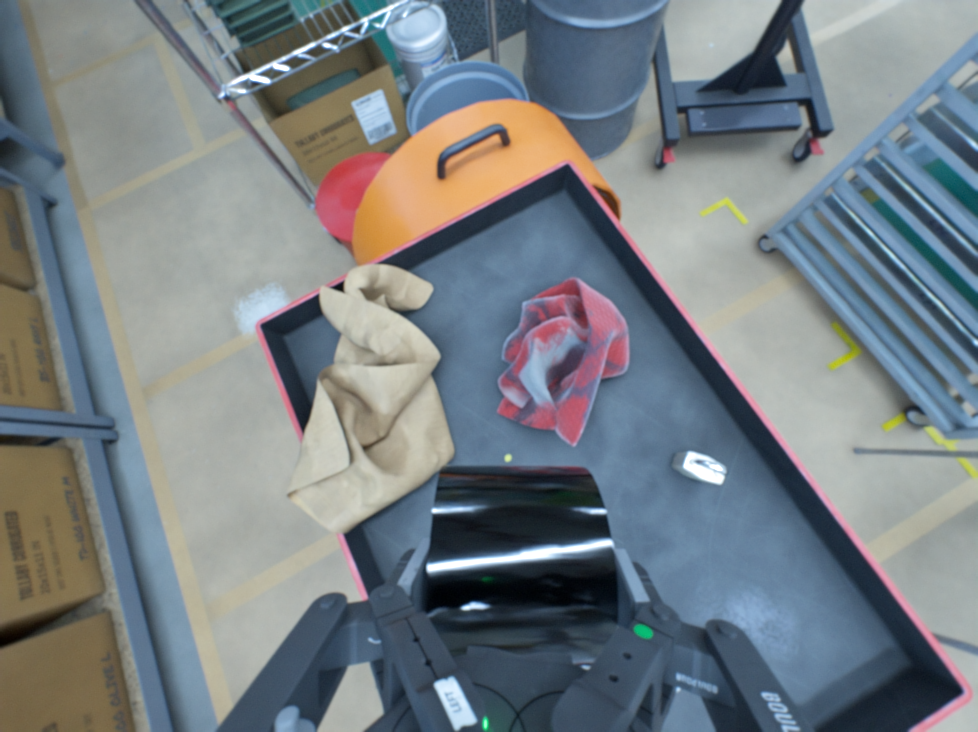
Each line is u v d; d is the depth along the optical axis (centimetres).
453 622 14.4
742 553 39.5
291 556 125.4
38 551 105.6
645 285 45.5
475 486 17.2
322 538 126.1
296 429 41.3
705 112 139.5
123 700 106.2
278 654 10.5
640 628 11.7
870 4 165.4
